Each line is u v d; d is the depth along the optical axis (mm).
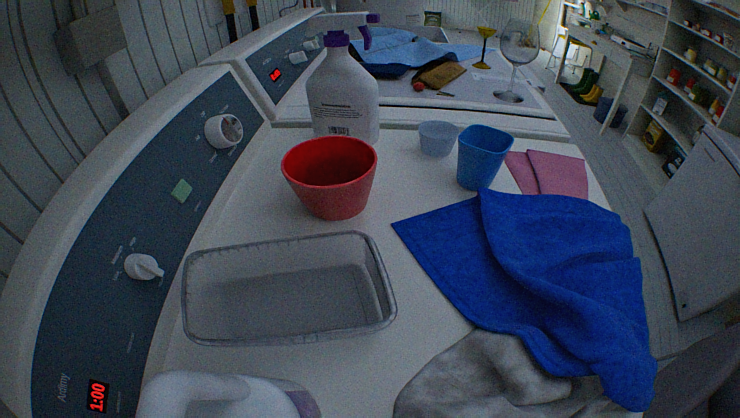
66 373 137
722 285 675
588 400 174
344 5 1448
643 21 1491
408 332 308
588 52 2678
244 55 503
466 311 316
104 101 372
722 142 746
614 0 1734
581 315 242
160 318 286
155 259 304
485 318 307
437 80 666
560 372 206
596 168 1787
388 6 1391
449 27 4423
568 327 253
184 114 371
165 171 338
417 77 714
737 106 726
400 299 339
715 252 786
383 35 882
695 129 1336
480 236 392
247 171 502
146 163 310
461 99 632
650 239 1342
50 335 145
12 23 109
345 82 428
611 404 182
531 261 341
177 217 349
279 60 621
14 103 190
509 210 419
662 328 935
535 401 197
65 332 163
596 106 2216
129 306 251
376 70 703
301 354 291
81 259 211
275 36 608
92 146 371
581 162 481
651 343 895
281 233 410
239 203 451
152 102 375
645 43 1619
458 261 367
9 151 204
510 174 480
